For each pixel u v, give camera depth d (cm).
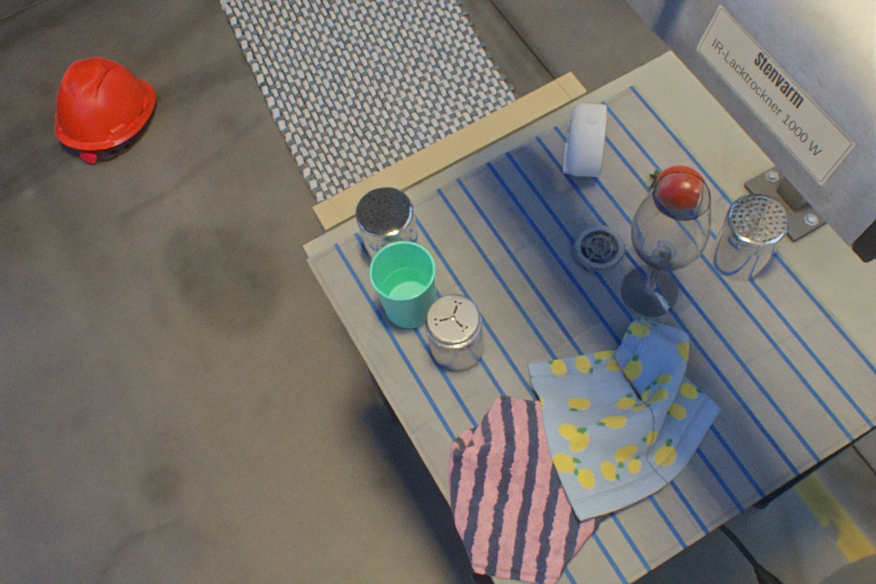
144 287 202.0
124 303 200.6
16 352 197.2
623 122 117.5
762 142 44.6
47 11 238.6
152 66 228.6
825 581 153.2
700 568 169.8
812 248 108.3
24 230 210.3
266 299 198.9
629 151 115.5
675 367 98.8
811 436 98.7
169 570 175.5
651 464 97.9
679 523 95.7
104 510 181.2
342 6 230.7
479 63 221.1
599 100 119.3
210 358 193.8
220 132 218.7
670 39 47.5
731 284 106.9
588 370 103.0
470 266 110.0
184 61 228.7
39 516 181.5
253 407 188.5
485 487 95.7
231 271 202.4
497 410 97.3
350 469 181.7
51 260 206.4
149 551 177.2
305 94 219.5
